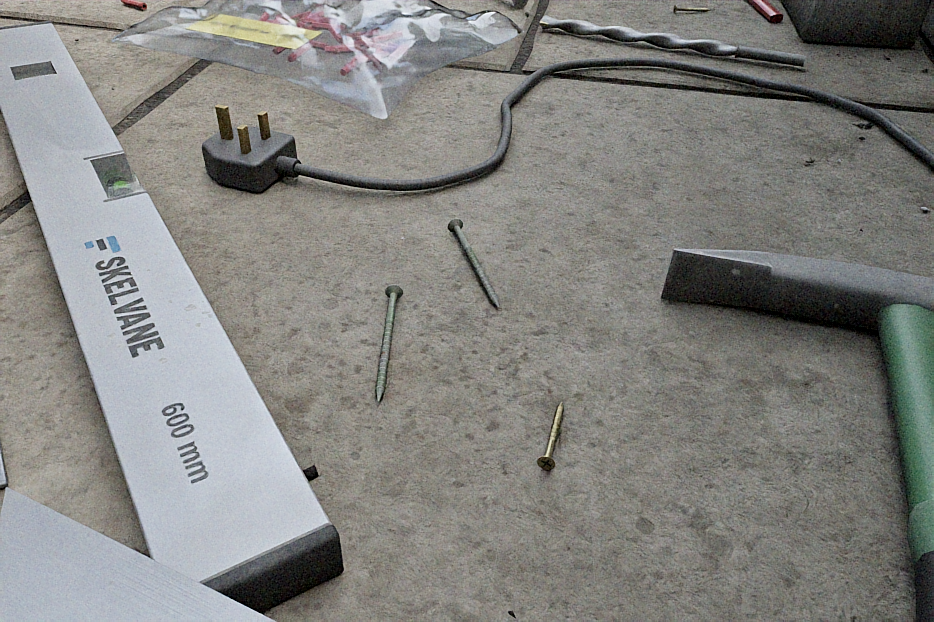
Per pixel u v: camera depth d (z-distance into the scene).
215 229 0.460
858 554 0.295
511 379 0.366
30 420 0.338
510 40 0.728
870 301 0.386
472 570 0.285
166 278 0.382
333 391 0.356
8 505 0.181
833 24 0.720
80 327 0.351
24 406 0.345
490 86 0.643
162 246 0.403
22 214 0.468
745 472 0.325
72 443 0.329
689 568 0.289
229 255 0.439
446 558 0.289
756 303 0.405
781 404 0.357
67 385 0.355
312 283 0.420
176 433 0.303
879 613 0.277
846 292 0.386
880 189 0.520
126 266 0.388
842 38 0.726
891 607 0.278
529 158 0.545
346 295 0.413
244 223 0.466
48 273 0.422
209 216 0.471
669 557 0.292
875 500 0.316
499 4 0.809
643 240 0.464
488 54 0.700
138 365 0.333
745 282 0.399
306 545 0.264
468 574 0.284
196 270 0.428
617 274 0.435
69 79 0.567
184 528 0.269
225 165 0.486
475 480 0.318
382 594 0.277
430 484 0.316
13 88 0.552
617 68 0.679
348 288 0.418
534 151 0.553
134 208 0.431
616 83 0.665
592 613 0.273
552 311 0.407
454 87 0.640
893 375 0.351
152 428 0.305
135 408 0.313
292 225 0.465
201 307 0.364
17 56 0.598
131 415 0.310
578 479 0.320
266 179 0.492
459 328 0.394
